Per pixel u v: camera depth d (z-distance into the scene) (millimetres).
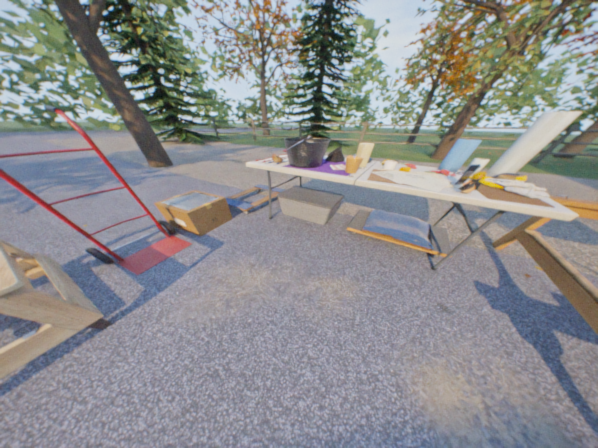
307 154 1138
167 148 5832
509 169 1064
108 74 2561
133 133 3109
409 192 917
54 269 888
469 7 3292
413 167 1310
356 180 1018
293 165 1251
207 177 3027
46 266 879
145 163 3853
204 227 1490
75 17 2169
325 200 1597
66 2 2082
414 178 1035
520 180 965
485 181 972
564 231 1703
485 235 1611
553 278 936
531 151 976
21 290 534
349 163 1092
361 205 2138
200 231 1468
